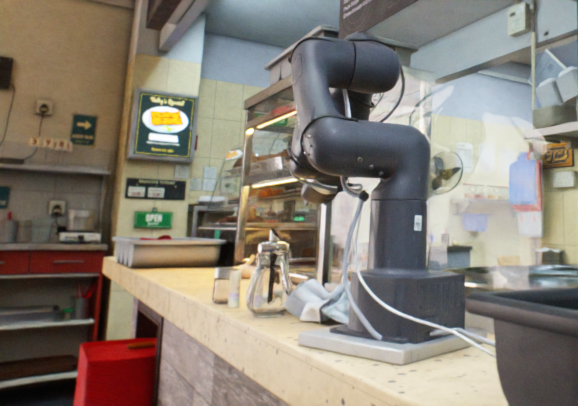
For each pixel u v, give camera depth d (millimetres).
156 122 3589
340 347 696
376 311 707
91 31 3874
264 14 3943
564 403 385
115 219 3563
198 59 3880
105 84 3883
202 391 1559
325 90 785
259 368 828
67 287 3585
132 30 3971
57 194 3636
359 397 586
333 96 1016
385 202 756
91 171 3562
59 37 3756
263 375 812
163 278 1640
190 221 4085
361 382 586
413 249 750
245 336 893
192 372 1665
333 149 725
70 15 3810
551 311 382
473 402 509
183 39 3841
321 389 659
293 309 967
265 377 805
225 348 970
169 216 3625
